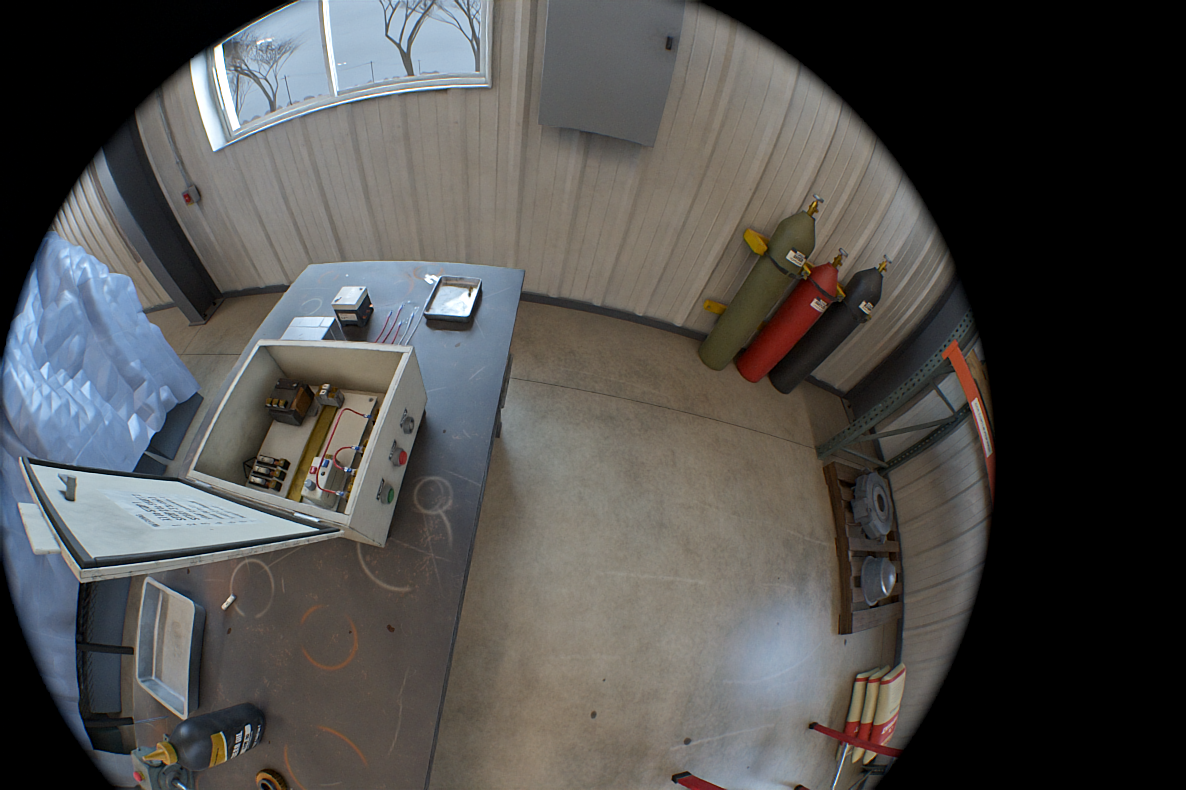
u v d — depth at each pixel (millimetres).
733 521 1422
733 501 1469
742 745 918
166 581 455
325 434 561
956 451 669
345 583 494
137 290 1924
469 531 539
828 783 588
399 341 717
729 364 1893
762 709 990
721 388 1792
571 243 1592
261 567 493
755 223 1104
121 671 860
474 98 901
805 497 1479
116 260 1450
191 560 139
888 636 993
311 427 574
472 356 699
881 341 1223
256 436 551
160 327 2097
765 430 1672
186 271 1704
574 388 1730
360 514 398
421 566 512
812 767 721
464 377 673
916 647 690
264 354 527
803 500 1471
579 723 1051
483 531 1397
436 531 538
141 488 243
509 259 1754
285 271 1954
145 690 334
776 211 980
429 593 494
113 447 870
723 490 1495
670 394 1744
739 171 894
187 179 1039
